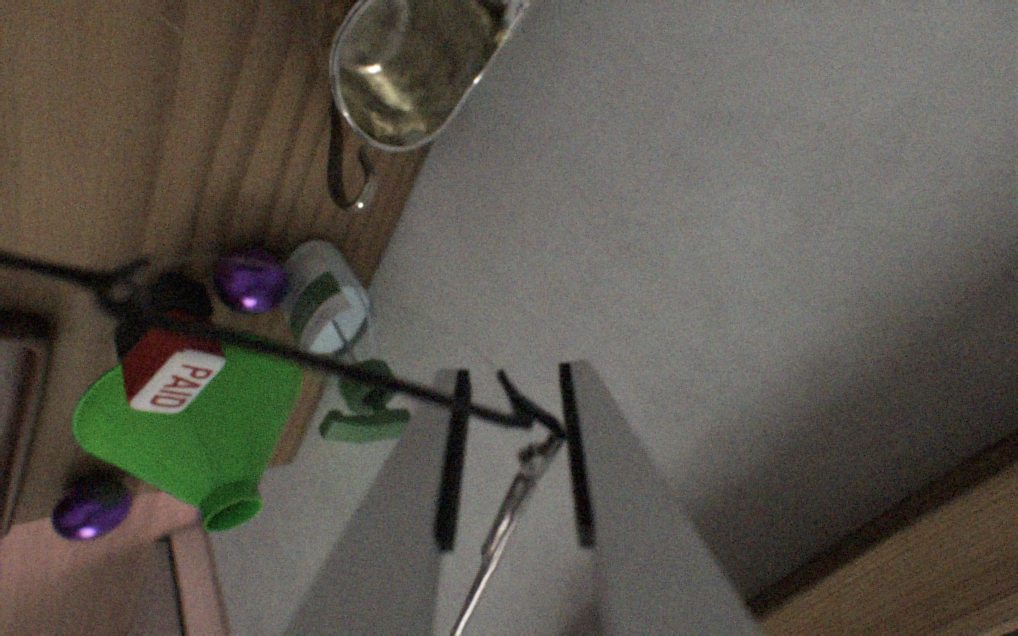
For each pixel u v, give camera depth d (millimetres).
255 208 290
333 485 442
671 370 214
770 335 186
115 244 261
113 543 1666
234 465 323
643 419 224
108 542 1649
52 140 219
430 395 55
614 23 235
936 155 154
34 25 194
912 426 157
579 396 76
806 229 178
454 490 65
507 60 286
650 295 222
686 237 210
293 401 402
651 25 221
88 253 257
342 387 272
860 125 167
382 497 63
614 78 235
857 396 167
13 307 256
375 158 313
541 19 268
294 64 250
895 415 160
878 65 164
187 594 1671
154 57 218
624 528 55
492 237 295
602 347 240
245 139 261
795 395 180
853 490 168
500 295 290
